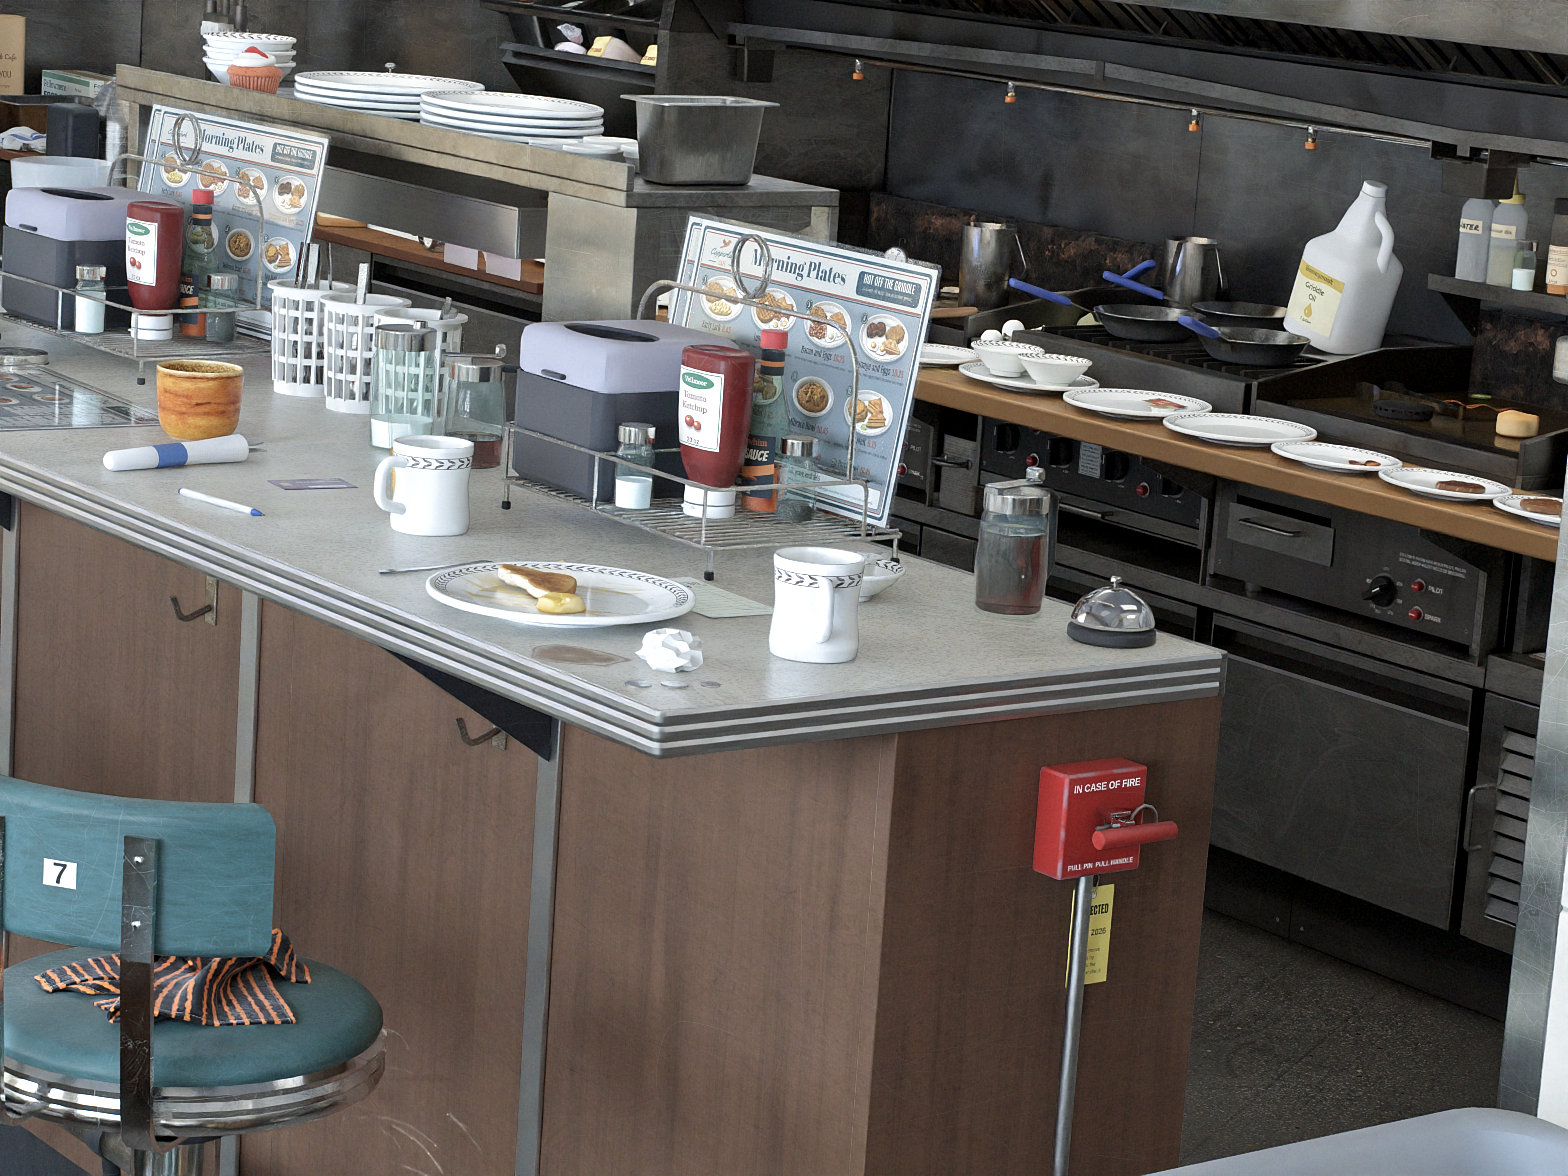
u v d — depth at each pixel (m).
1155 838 3.469
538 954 3.867
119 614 4.580
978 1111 3.533
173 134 4.954
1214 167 7.353
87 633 4.652
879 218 8.066
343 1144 4.228
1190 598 6.527
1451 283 6.596
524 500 4.137
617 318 4.473
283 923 4.305
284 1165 4.341
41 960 3.443
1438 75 6.292
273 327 4.750
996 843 3.479
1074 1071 3.558
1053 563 3.744
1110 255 7.487
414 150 4.774
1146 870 3.602
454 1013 4.019
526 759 3.873
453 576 3.609
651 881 3.707
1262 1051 5.937
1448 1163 2.339
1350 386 6.579
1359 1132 2.318
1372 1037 6.045
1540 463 6.000
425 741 4.030
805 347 4.012
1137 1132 3.666
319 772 4.216
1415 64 6.312
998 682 3.435
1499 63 6.144
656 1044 3.719
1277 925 6.569
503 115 4.784
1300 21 6.176
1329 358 6.758
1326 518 6.540
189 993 3.306
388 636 3.561
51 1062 3.219
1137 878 3.597
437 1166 4.068
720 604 3.660
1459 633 6.025
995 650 3.542
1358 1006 6.203
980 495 6.995
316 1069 3.266
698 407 3.876
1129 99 7.031
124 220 4.918
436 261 8.010
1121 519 6.655
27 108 9.847
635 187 4.459
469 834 3.971
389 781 4.095
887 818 3.398
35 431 4.358
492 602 3.549
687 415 3.893
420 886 4.058
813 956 3.503
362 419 4.596
